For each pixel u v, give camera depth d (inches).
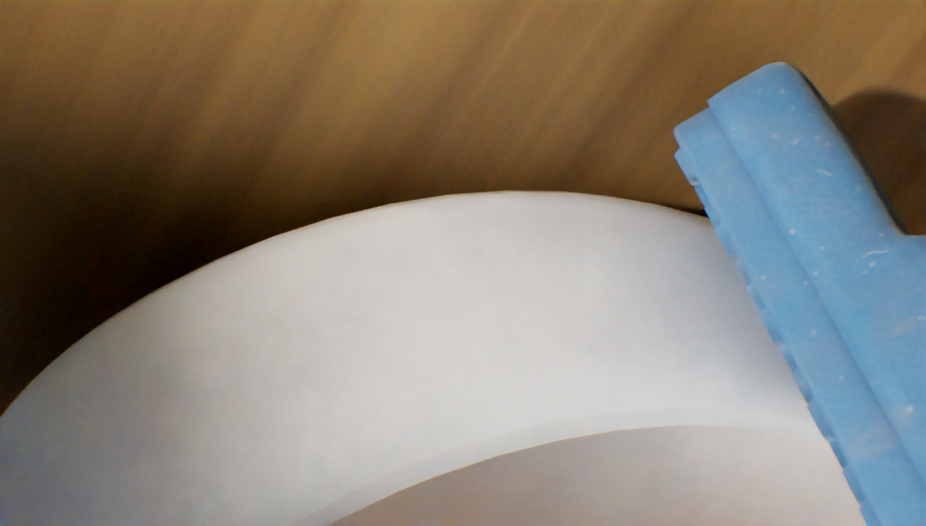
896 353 3.63
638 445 4.32
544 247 4.55
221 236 4.73
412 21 4.34
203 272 4.35
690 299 4.62
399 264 4.37
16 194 4.38
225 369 4.09
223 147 4.48
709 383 4.39
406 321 4.22
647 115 4.86
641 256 4.68
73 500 3.95
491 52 4.50
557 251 4.56
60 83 4.15
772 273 4.00
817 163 4.11
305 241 4.40
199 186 4.56
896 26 4.88
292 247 4.38
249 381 4.05
